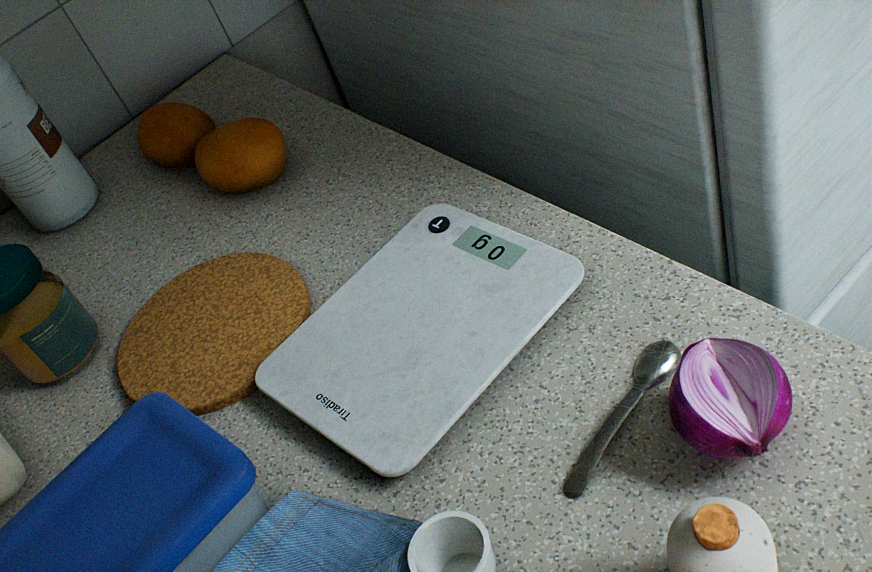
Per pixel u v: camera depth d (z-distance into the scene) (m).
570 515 0.589
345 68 1.190
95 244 0.934
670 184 0.849
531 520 0.594
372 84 1.163
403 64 1.070
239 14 1.137
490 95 0.975
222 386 0.737
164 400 0.658
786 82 0.696
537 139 0.965
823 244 0.857
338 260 0.814
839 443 0.570
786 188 0.764
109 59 1.054
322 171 0.908
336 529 0.628
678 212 0.868
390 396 0.671
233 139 0.895
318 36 1.227
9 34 0.974
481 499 0.615
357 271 0.770
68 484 0.631
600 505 0.588
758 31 0.657
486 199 0.812
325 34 1.167
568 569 0.566
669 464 0.593
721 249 0.869
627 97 0.811
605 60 0.800
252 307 0.789
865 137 0.825
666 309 0.676
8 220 1.011
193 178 0.963
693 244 0.885
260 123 0.907
